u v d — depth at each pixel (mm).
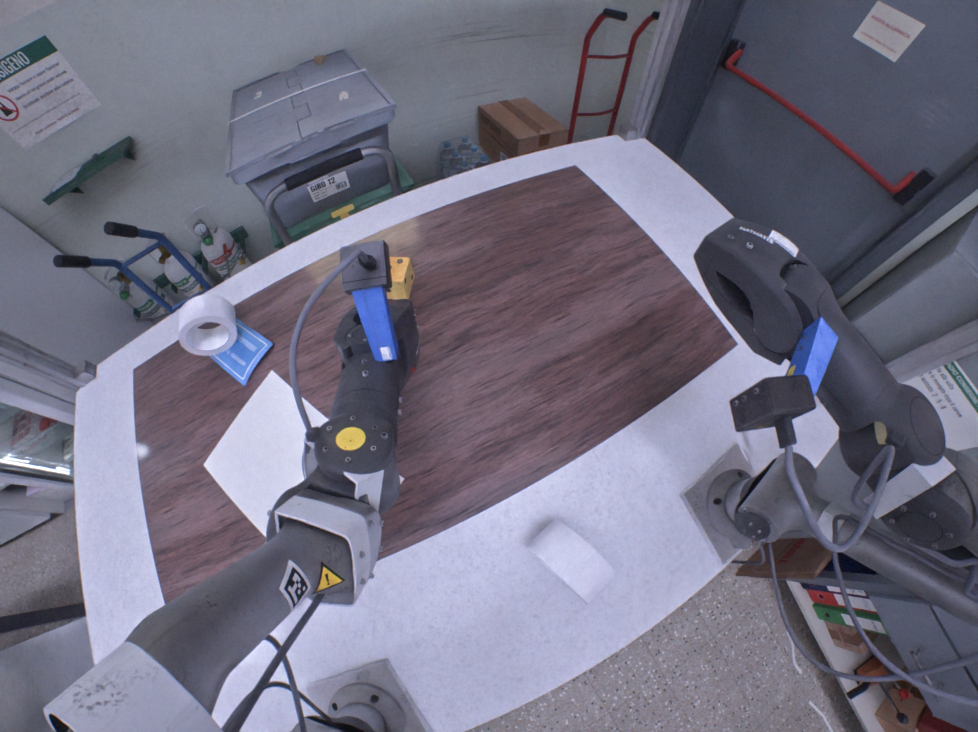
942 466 153
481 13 976
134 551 412
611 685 955
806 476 327
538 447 506
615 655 1007
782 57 809
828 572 726
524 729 893
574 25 1134
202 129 867
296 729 239
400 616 407
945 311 376
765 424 186
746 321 260
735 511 367
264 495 470
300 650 376
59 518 1124
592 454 501
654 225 691
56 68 477
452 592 423
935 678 403
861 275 778
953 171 532
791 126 929
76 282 865
